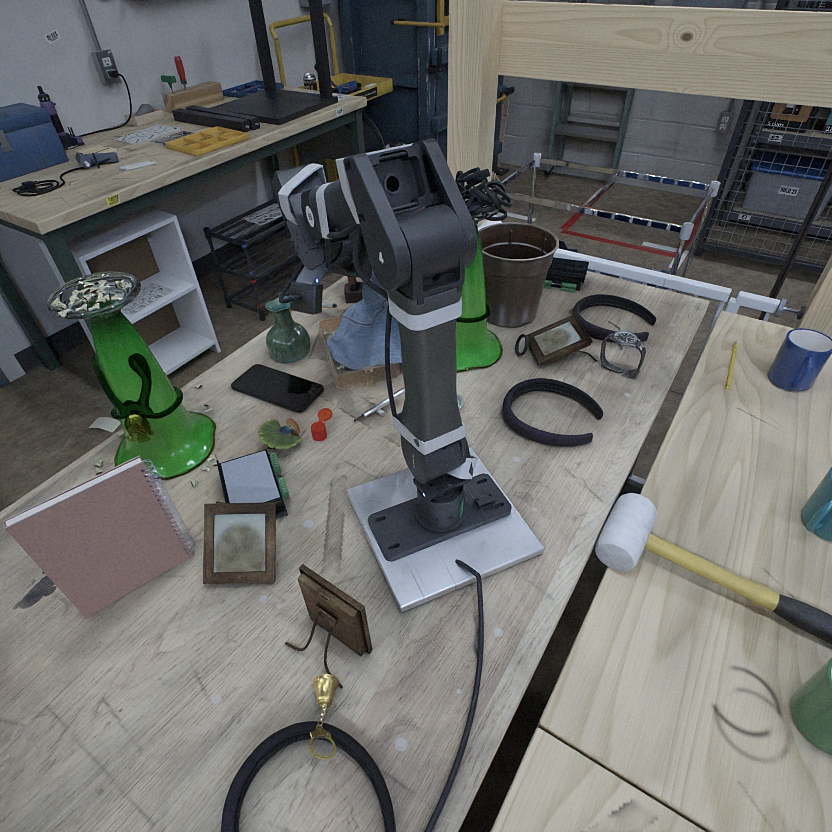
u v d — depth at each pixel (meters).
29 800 0.533
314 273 0.784
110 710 0.592
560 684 0.636
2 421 2.159
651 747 0.586
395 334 1.026
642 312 1.111
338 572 0.708
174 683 0.611
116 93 2.293
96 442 2.056
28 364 2.378
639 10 1.090
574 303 1.168
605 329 1.051
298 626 0.656
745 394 0.998
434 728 0.569
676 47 1.092
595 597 0.715
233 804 0.505
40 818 0.522
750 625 0.681
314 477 0.829
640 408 0.920
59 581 0.618
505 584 0.688
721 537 0.776
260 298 2.797
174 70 2.462
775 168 2.997
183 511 0.788
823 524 0.755
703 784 0.560
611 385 0.966
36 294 2.308
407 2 2.855
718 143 3.355
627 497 0.767
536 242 1.097
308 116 2.318
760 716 0.605
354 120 2.559
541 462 0.837
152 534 0.669
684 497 0.830
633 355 1.028
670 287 1.322
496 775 1.228
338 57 3.245
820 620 0.654
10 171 1.839
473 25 1.189
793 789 0.555
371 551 0.730
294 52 2.970
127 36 2.251
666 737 0.593
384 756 0.552
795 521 0.792
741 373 1.043
